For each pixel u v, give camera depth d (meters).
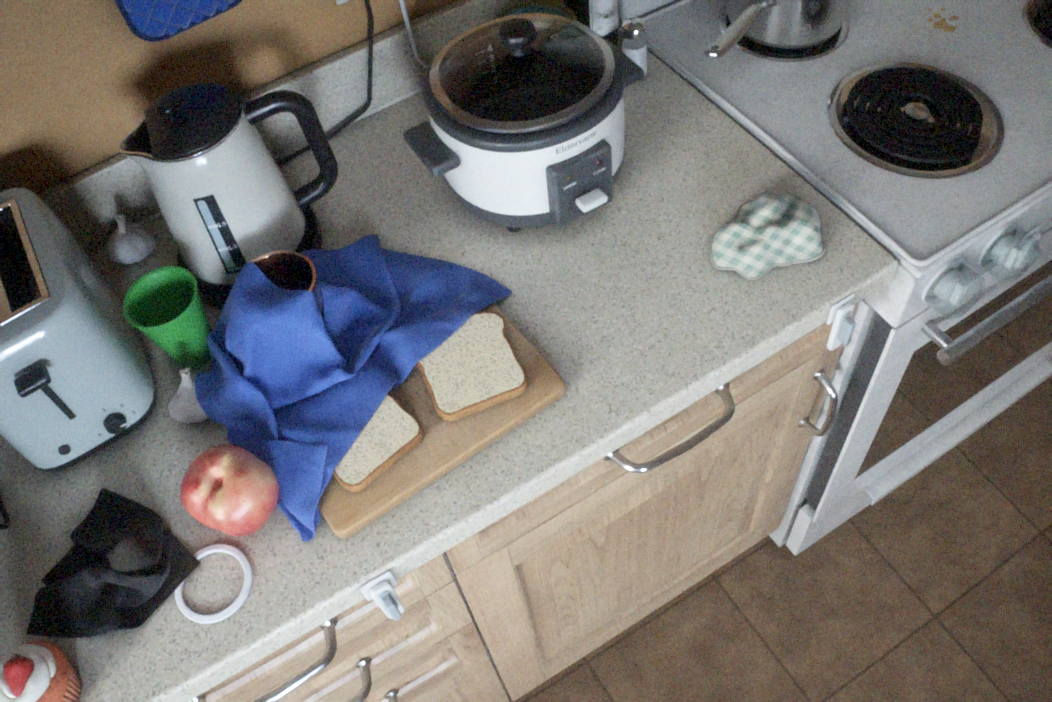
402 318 0.993
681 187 1.080
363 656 1.051
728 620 1.684
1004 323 1.103
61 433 0.887
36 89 0.961
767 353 0.960
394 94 1.219
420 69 1.212
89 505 0.905
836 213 1.034
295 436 0.890
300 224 1.042
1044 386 1.899
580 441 0.894
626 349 0.952
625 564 1.322
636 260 1.021
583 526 1.139
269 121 1.141
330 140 1.194
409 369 0.932
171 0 0.952
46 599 0.840
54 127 1.005
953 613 1.642
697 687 1.618
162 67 1.029
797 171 1.085
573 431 0.902
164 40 1.006
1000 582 1.665
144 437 0.948
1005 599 1.645
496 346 0.935
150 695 0.785
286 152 1.188
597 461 1.008
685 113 1.156
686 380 0.923
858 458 1.397
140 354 0.966
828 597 1.688
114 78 1.005
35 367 0.818
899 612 1.655
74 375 0.850
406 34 1.159
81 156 1.050
